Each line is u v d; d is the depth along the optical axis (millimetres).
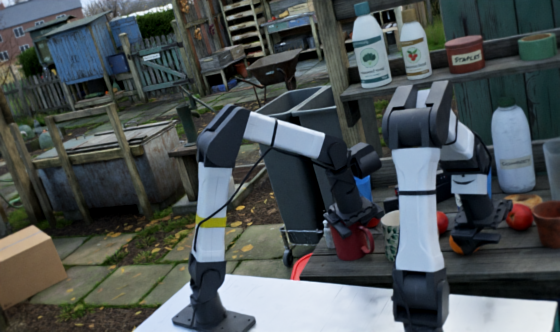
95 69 10368
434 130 856
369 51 1498
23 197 4984
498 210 1165
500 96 2151
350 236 1337
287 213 2993
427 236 868
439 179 1532
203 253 1105
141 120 8841
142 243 3961
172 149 4260
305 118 2686
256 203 4125
